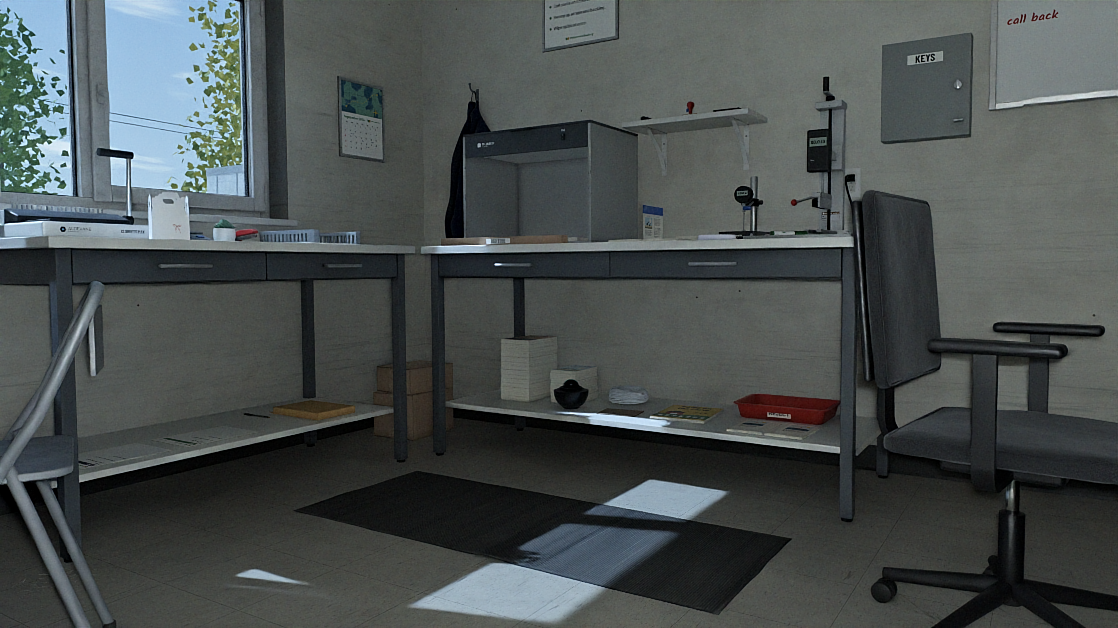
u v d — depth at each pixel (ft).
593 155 10.437
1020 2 9.105
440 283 11.022
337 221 12.462
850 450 8.116
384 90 13.256
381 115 13.174
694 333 11.491
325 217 12.257
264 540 7.721
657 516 8.387
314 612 6.104
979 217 9.467
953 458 5.195
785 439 8.774
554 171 12.268
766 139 10.796
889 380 5.562
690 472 10.187
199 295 10.491
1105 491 8.916
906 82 9.591
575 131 10.482
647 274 9.268
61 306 7.024
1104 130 8.773
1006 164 9.292
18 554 7.374
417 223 14.012
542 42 12.597
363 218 12.925
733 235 9.047
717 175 11.193
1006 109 9.266
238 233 10.387
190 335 10.396
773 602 6.246
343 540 7.711
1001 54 9.230
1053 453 4.888
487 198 11.964
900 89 9.631
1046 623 5.858
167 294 10.114
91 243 7.134
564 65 12.453
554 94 12.576
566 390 10.619
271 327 11.463
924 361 6.151
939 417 5.964
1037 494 9.141
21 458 4.907
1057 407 9.133
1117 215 8.746
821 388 10.557
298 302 11.860
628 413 10.303
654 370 11.863
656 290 11.783
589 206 10.422
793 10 10.522
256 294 11.236
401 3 13.547
